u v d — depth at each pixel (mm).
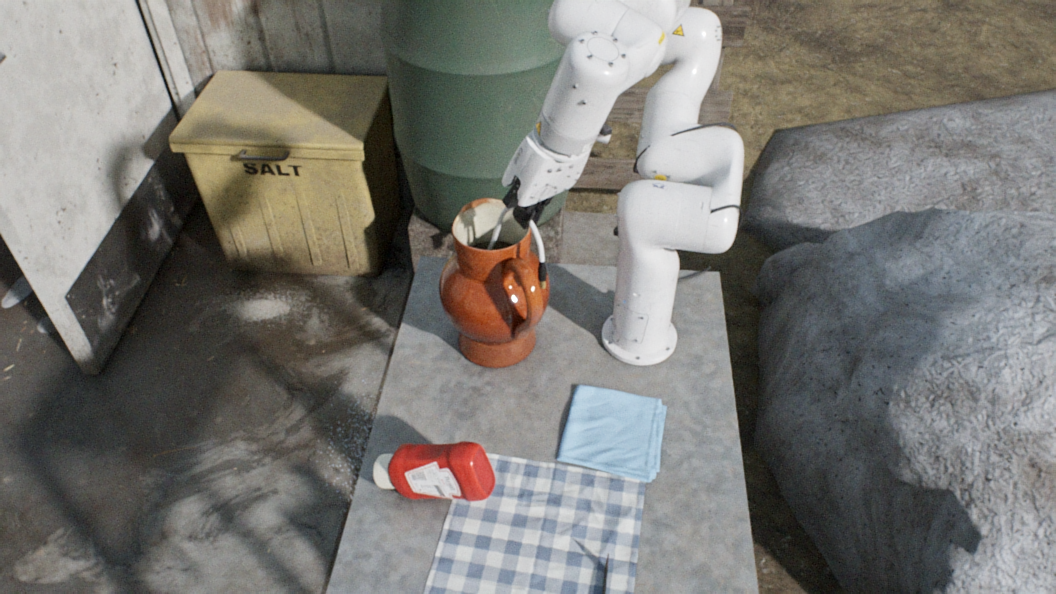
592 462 1192
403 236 3111
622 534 1111
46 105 2294
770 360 2477
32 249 2254
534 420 1253
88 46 2486
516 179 1036
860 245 2348
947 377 1804
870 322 2118
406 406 1274
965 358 1786
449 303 1242
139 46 2780
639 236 1166
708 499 1151
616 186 3106
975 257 2100
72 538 2197
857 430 1986
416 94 2183
